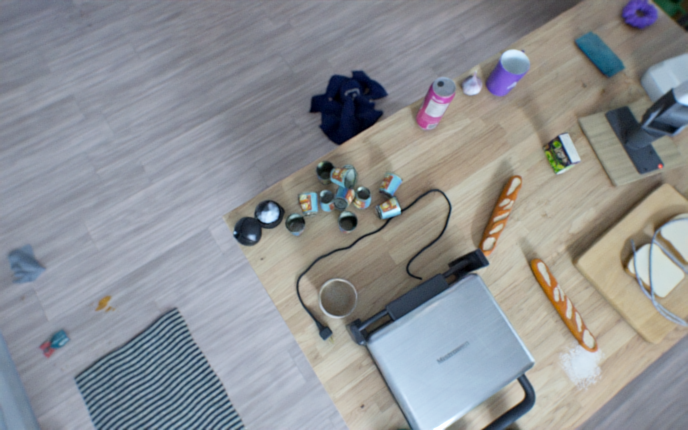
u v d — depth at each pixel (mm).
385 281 876
